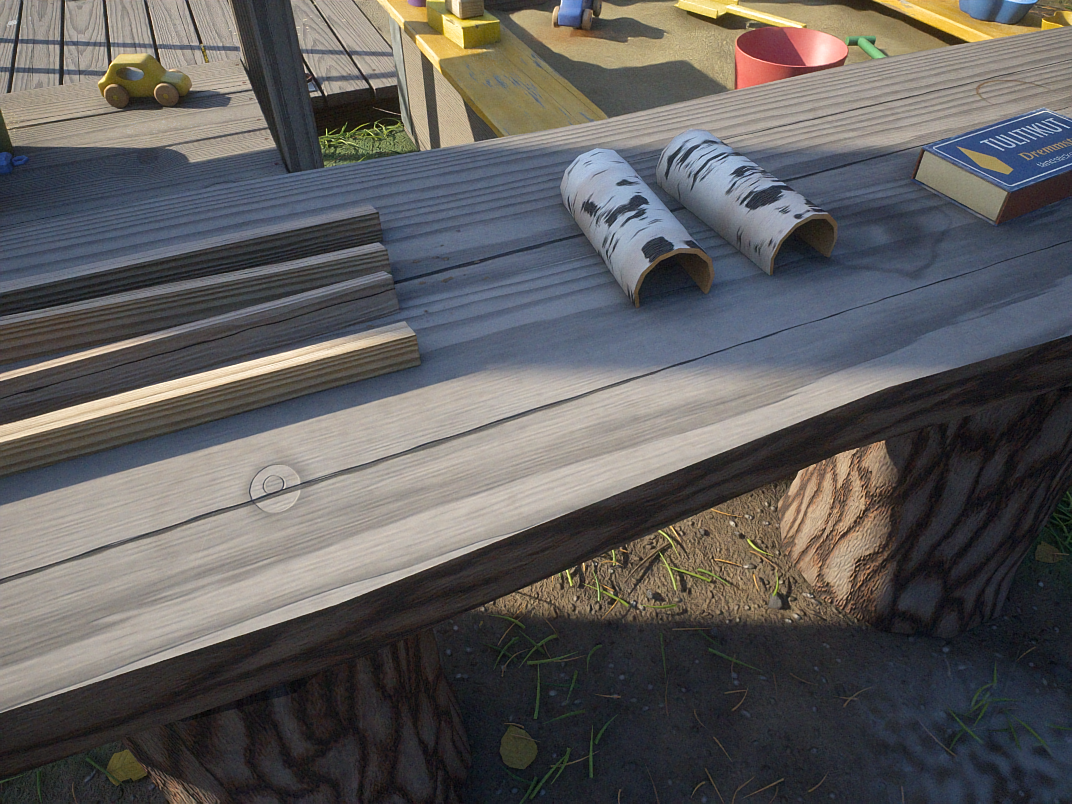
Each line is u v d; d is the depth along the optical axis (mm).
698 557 852
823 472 768
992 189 457
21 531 308
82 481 327
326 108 1829
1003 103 584
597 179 447
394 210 482
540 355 382
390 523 309
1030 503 664
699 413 352
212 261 425
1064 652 769
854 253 443
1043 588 817
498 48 1205
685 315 403
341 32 2024
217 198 494
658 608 811
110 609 283
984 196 462
